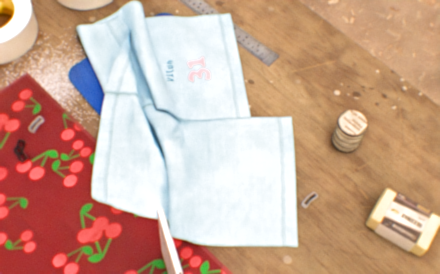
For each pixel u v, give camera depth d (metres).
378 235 0.867
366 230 0.870
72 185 0.886
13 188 0.881
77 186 0.886
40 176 0.892
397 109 0.968
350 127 0.888
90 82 0.968
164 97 0.921
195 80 0.972
